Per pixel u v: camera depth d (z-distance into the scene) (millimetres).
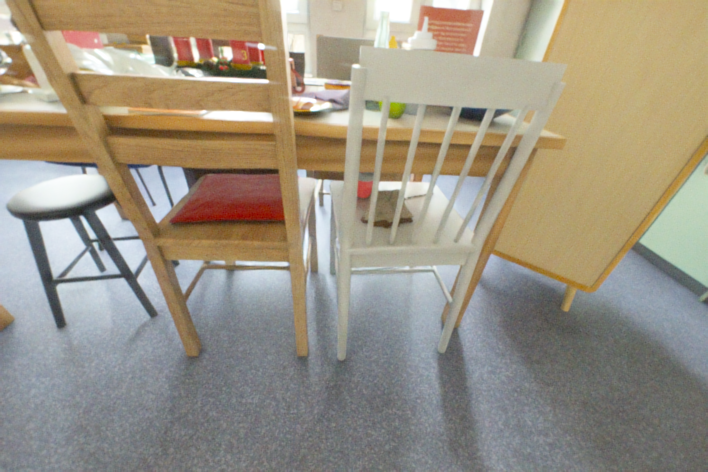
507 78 466
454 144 658
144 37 2130
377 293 1211
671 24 693
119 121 542
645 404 875
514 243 1186
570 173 962
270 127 569
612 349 1045
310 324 1053
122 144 531
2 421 716
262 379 868
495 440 769
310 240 1143
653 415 848
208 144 530
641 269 1485
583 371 961
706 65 687
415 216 863
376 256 741
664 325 1161
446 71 446
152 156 542
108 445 696
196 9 394
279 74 457
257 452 710
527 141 558
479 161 687
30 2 383
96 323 988
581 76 839
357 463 706
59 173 1983
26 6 382
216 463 685
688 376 966
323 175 1222
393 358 959
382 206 811
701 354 1048
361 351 973
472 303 1199
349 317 1093
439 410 827
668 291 1347
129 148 535
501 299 1230
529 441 771
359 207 887
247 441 729
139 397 797
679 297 1315
